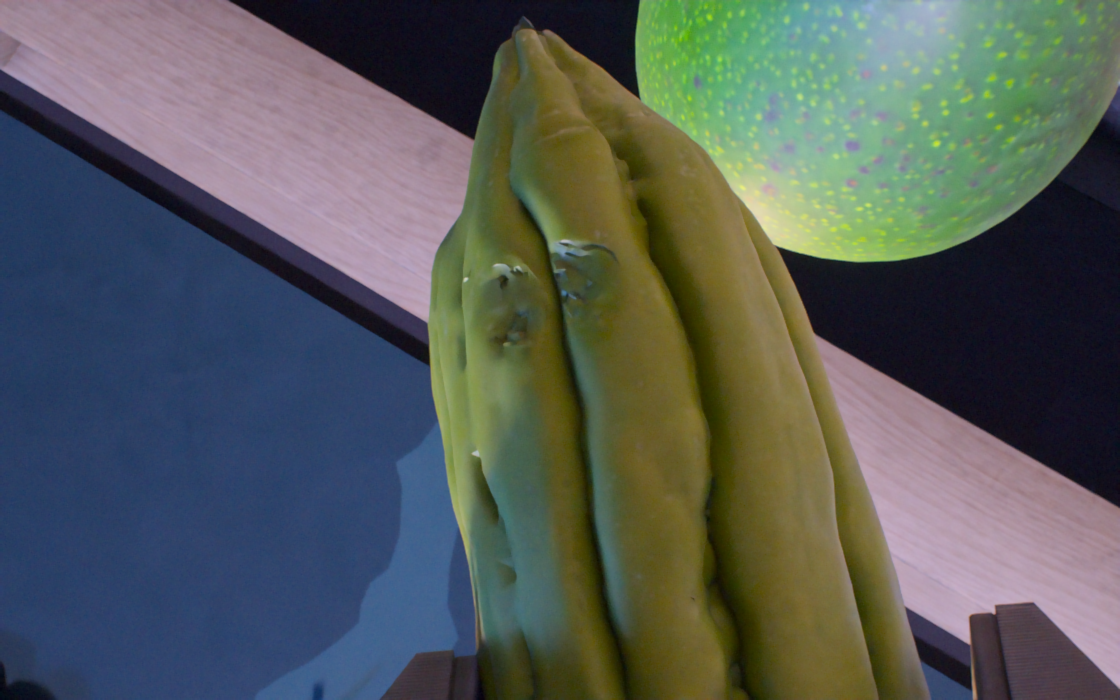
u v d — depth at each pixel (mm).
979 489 2096
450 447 184
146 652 2550
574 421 174
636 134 183
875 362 2531
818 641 170
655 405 171
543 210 178
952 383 2515
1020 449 2490
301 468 2570
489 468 176
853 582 177
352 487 2558
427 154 2234
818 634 170
